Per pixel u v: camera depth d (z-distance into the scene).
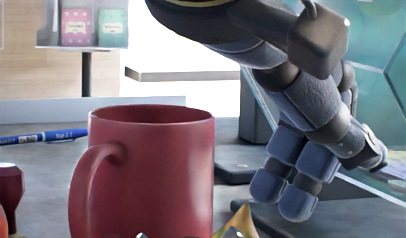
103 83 5.435
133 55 8.352
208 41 0.508
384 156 0.597
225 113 7.064
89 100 1.326
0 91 5.280
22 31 5.270
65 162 1.097
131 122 0.812
